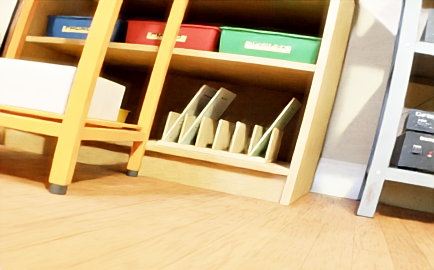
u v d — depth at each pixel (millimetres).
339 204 1297
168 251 509
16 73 811
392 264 602
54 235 483
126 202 775
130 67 1649
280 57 1177
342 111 1575
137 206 757
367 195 1090
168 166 1198
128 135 1002
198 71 1469
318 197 1408
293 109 1284
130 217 659
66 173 721
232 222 758
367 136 1549
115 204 738
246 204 1002
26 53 1345
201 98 1304
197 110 1343
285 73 1208
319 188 1568
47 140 1298
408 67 1076
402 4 1510
